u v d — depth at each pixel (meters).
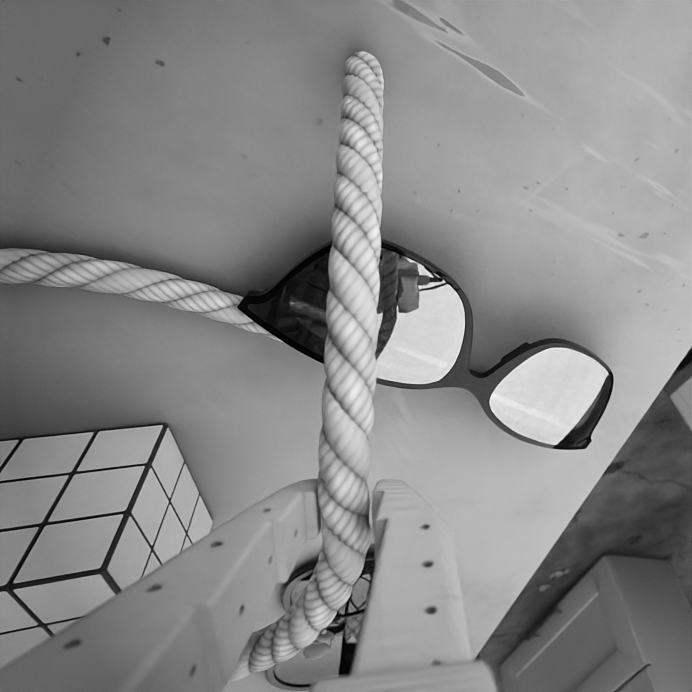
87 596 0.138
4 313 0.142
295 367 0.181
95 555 0.137
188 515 0.187
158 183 0.136
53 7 0.111
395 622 0.071
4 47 0.112
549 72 0.151
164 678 0.064
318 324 0.155
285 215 0.150
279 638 0.115
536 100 0.155
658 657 1.599
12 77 0.115
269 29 0.125
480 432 0.231
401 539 0.087
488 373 0.180
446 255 0.175
